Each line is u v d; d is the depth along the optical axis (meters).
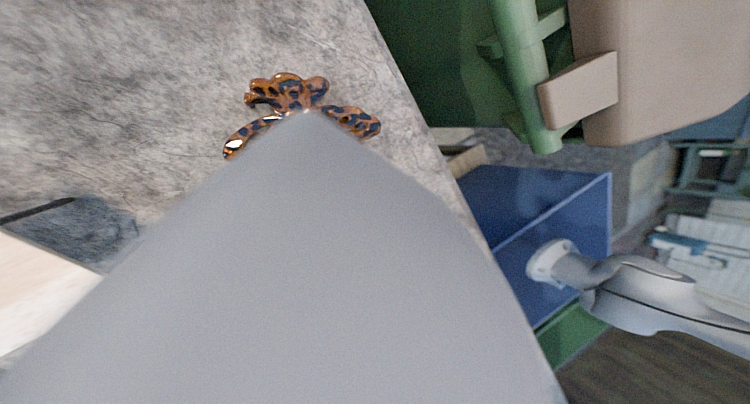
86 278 0.104
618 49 0.186
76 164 0.135
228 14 0.134
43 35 0.113
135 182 0.148
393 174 0.053
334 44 0.159
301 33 0.150
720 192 2.621
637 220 2.898
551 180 0.596
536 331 0.787
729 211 2.690
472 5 0.245
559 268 0.355
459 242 0.052
